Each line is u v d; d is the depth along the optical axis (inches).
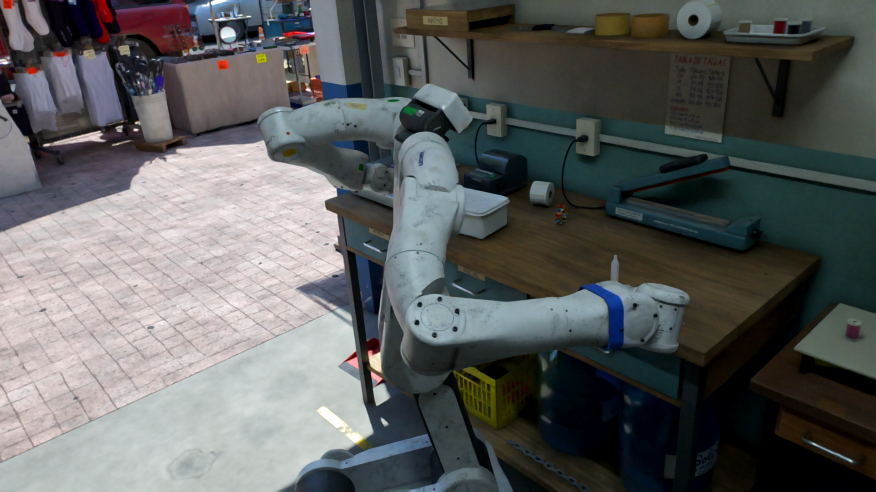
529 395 89.15
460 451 61.28
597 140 81.64
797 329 70.12
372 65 104.84
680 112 72.86
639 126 77.42
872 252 63.08
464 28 80.98
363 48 106.57
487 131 94.61
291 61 406.12
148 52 396.42
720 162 67.03
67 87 244.72
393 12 103.78
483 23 88.44
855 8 57.78
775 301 60.63
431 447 67.25
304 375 112.96
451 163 44.47
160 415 105.59
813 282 68.16
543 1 81.86
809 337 57.28
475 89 95.69
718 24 62.88
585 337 37.99
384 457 67.05
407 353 37.01
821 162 63.84
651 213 74.26
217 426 102.11
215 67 271.70
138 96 248.59
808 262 65.34
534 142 90.47
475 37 79.99
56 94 245.97
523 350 37.30
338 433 98.70
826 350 55.40
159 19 394.93
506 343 36.58
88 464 96.30
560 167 88.44
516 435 85.11
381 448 73.49
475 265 70.82
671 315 39.54
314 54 351.34
